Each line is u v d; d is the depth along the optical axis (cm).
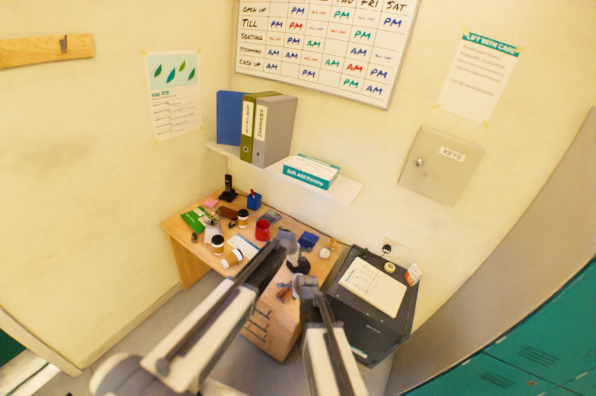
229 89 131.7
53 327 83.2
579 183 51.6
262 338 125.7
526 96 63.7
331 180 103.7
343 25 85.3
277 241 68.9
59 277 81.7
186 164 127.7
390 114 93.1
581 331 44.2
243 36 110.3
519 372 60.4
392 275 114.7
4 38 41.0
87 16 57.9
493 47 63.2
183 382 28.6
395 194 107.0
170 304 154.5
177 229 123.2
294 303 97.9
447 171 84.0
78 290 91.9
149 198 113.8
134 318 132.1
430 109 83.9
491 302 75.1
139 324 137.2
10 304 63.8
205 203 144.5
